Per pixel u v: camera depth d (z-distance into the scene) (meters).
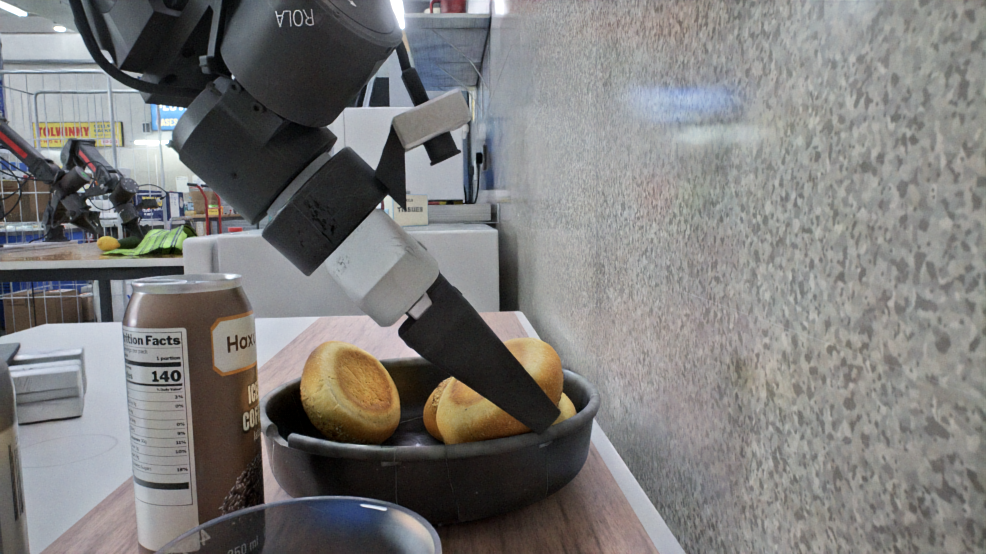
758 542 0.286
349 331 0.922
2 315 4.810
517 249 1.304
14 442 0.171
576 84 0.665
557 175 0.797
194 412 0.280
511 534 0.345
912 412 0.187
